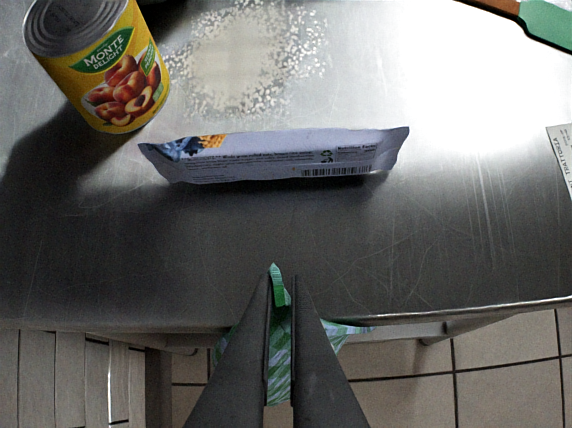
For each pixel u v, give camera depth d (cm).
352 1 38.4
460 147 33.6
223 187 33.7
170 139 35.2
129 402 93.3
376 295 30.7
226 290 31.4
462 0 38.1
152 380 108.8
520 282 30.3
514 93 34.9
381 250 31.6
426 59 36.2
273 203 33.1
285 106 35.5
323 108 35.2
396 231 32.0
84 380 75.1
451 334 89.2
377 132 28.4
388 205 32.6
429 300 30.4
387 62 36.3
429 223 32.0
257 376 16.2
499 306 29.9
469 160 33.3
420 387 111.8
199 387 115.0
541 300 29.8
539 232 31.3
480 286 30.4
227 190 33.6
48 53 26.2
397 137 28.7
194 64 37.2
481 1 37.4
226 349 17.2
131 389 95.3
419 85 35.4
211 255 32.2
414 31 37.1
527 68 35.6
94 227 33.3
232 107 35.7
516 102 34.6
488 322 69.4
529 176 32.6
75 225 33.5
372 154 29.3
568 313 114.4
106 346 85.3
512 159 33.1
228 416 14.6
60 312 31.5
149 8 39.6
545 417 106.4
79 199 34.1
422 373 112.9
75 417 69.3
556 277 30.2
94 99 30.8
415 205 32.5
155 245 32.6
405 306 30.4
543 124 33.9
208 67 37.0
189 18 38.9
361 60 36.4
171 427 112.0
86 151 35.4
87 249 32.8
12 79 38.4
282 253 32.0
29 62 38.9
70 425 67.2
